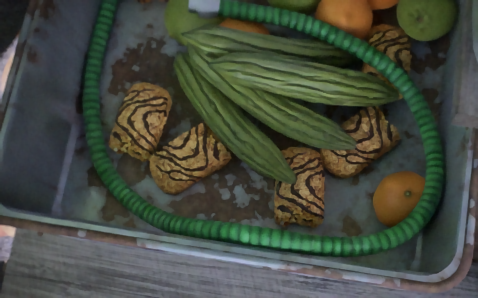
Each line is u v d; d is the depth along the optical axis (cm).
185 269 61.1
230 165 61.9
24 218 49.8
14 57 52.3
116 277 61.0
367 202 61.1
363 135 59.7
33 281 60.9
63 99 59.8
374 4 61.7
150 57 64.2
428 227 59.4
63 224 49.7
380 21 64.9
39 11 53.5
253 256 49.0
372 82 58.1
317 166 59.4
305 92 55.9
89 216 60.9
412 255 60.1
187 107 63.1
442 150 57.0
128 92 61.4
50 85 56.9
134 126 59.9
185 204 61.1
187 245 49.3
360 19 60.0
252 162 57.8
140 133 59.9
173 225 53.1
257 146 57.1
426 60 64.0
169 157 59.2
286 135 58.7
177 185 59.6
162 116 61.2
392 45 61.4
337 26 59.7
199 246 49.4
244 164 61.9
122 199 57.9
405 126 62.6
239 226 50.1
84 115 61.3
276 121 57.6
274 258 49.2
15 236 61.8
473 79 44.9
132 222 60.8
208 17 58.0
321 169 60.1
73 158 62.1
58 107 59.1
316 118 57.5
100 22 63.0
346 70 57.2
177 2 59.4
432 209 53.6
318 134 57.2
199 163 59.4
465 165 50.7
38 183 57.5
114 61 64.1
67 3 57.4
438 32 59.8
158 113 60.7
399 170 61.7
